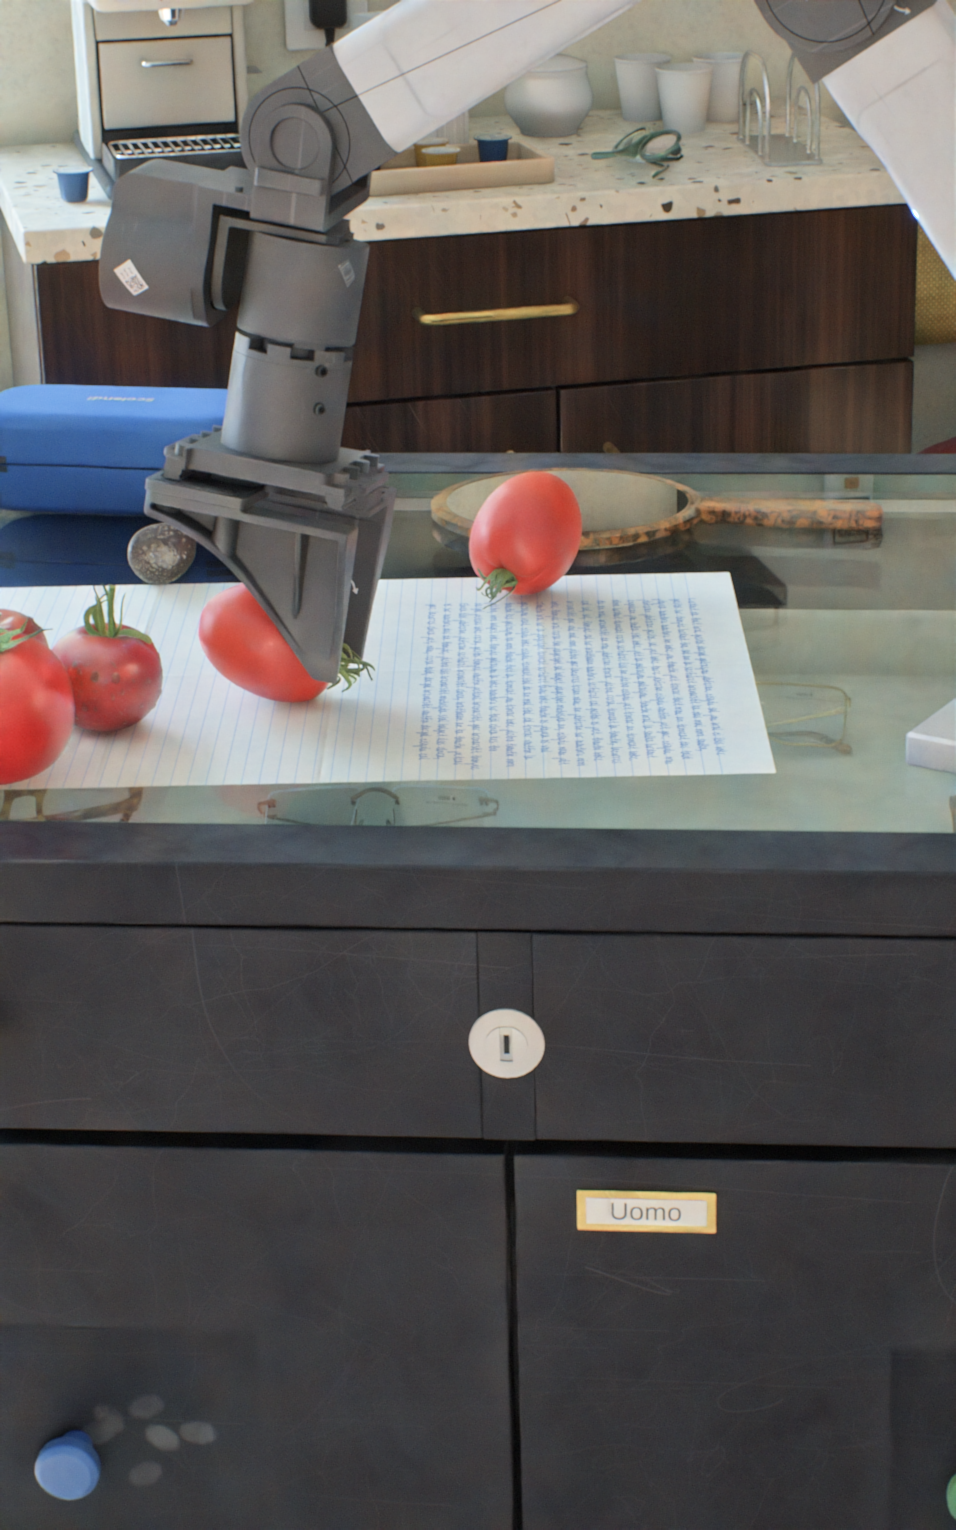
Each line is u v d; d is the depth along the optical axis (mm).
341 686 1489
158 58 2743
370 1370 1376
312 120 1346
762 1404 1365
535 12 1323
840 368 2804
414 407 2720
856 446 2836
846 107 1301
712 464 1846
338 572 1401
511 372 2730
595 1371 1366
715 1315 1350
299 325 1395
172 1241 1360
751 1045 1299
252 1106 1331
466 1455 1389
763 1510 1386
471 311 2668
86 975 1314
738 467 1839
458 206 2652
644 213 2694
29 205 2675
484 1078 1316
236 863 1286
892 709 1778
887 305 2793
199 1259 1362
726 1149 1330
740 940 1282
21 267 2740
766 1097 1308
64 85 2960
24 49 2939
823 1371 1356
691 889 1272
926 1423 1362
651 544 1855
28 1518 1422
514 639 1550
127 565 1889
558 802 1654
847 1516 1383
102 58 2732
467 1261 1351
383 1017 1310
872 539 1842
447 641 1549
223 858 1290
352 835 1311
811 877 1265
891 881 1263
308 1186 1344
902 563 1846
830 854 1280
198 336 2651
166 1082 1330
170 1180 1348
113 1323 1379
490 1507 1398
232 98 2772
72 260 2590
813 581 1855
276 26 2988
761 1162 1320
